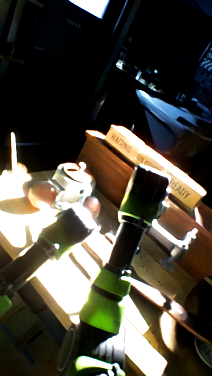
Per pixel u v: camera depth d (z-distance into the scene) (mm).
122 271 520
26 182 991
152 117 2608
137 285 770
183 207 961
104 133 1212
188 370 675
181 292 896
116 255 545
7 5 1992
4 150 2802
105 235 923
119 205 1126
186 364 686
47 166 2937
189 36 8715
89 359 428
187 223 967
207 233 901
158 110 2497
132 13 2921
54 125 3281
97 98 3663
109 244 867
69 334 498
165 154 2481
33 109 2907
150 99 2621
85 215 598
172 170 1017
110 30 2887
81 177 971
